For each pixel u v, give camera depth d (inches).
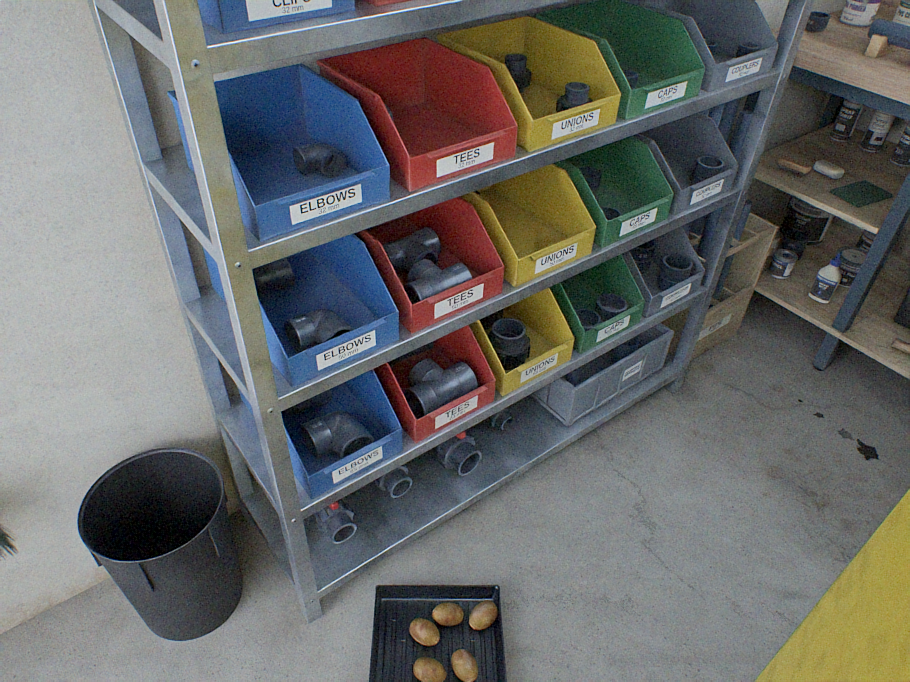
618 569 65.15
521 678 57.34
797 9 54.72
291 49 31.13
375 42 49.82
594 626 60.88
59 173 41.82
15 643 58.48
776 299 87.11
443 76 47.11
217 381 55.73
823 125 95.11
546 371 62.23
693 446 76.86
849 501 71.74
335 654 58.46
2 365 46.22
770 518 69.91
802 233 93.00
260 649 58.62
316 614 60.21
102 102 41.10
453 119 48.08
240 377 44.22
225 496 57.59
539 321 65.26
